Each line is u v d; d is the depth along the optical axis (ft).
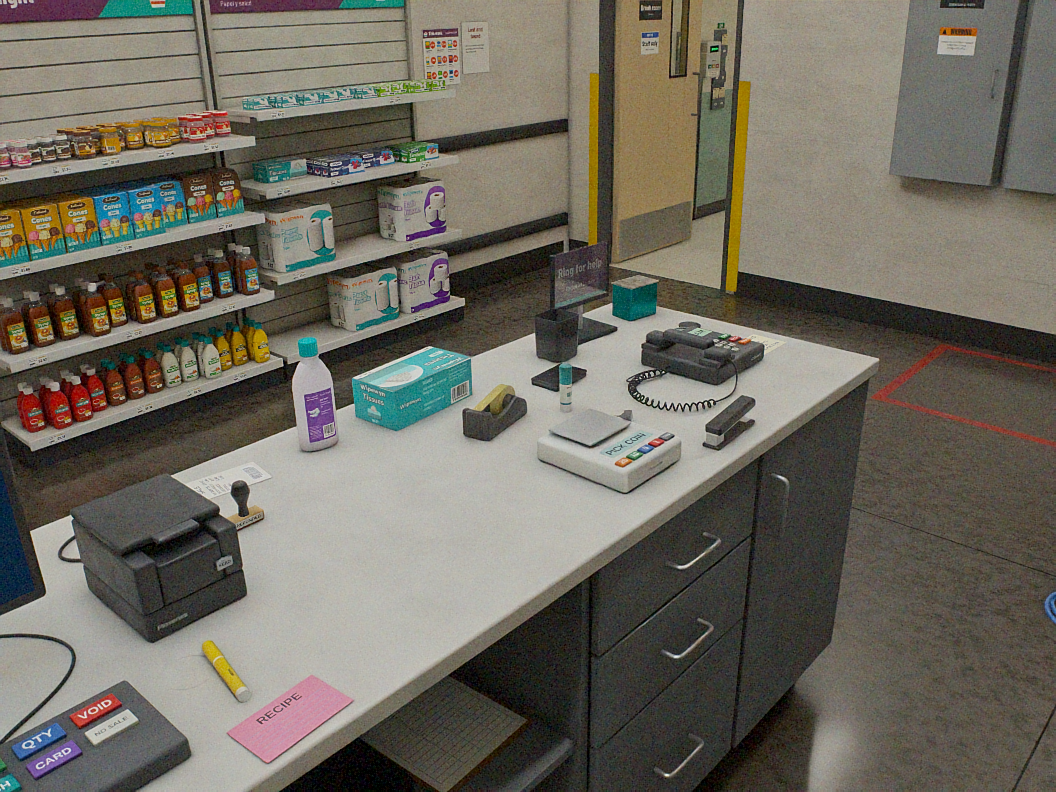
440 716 5.330
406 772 4.940
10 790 3.036
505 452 5.551
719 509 5.535
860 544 10.045
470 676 5.648
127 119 12.741
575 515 4.863
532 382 6.492
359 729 3.548
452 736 5.181
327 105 13.842
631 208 20.589
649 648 5.314
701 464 5.367
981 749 7.243
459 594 4.233
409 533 4.725
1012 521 10.407
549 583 4.304
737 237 18.052
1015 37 13.383
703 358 6.458
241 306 13.628
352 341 15.394
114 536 3.900
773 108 16.731
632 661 5.197
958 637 8.541
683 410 6.021
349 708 3.552
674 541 5.202
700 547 5.474
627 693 5.254
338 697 3.599
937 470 11.568
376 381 5.880
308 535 4.720
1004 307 15.092
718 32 23.342
